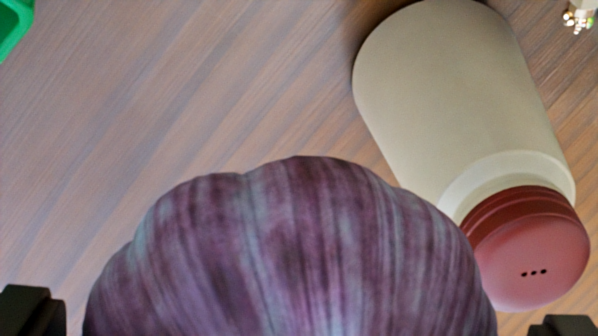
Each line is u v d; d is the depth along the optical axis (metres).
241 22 0.382
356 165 0.138
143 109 0.388
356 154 0.428
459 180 0.340
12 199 0.389
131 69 0.378
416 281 0.129
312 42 0.396
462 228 0.333
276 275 0.122
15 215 0.393
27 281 0.410
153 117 0.391
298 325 0.121
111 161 0.394
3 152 0.377
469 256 0.138
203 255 0.122
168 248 0.123
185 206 0.127
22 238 0.399
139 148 0.395
